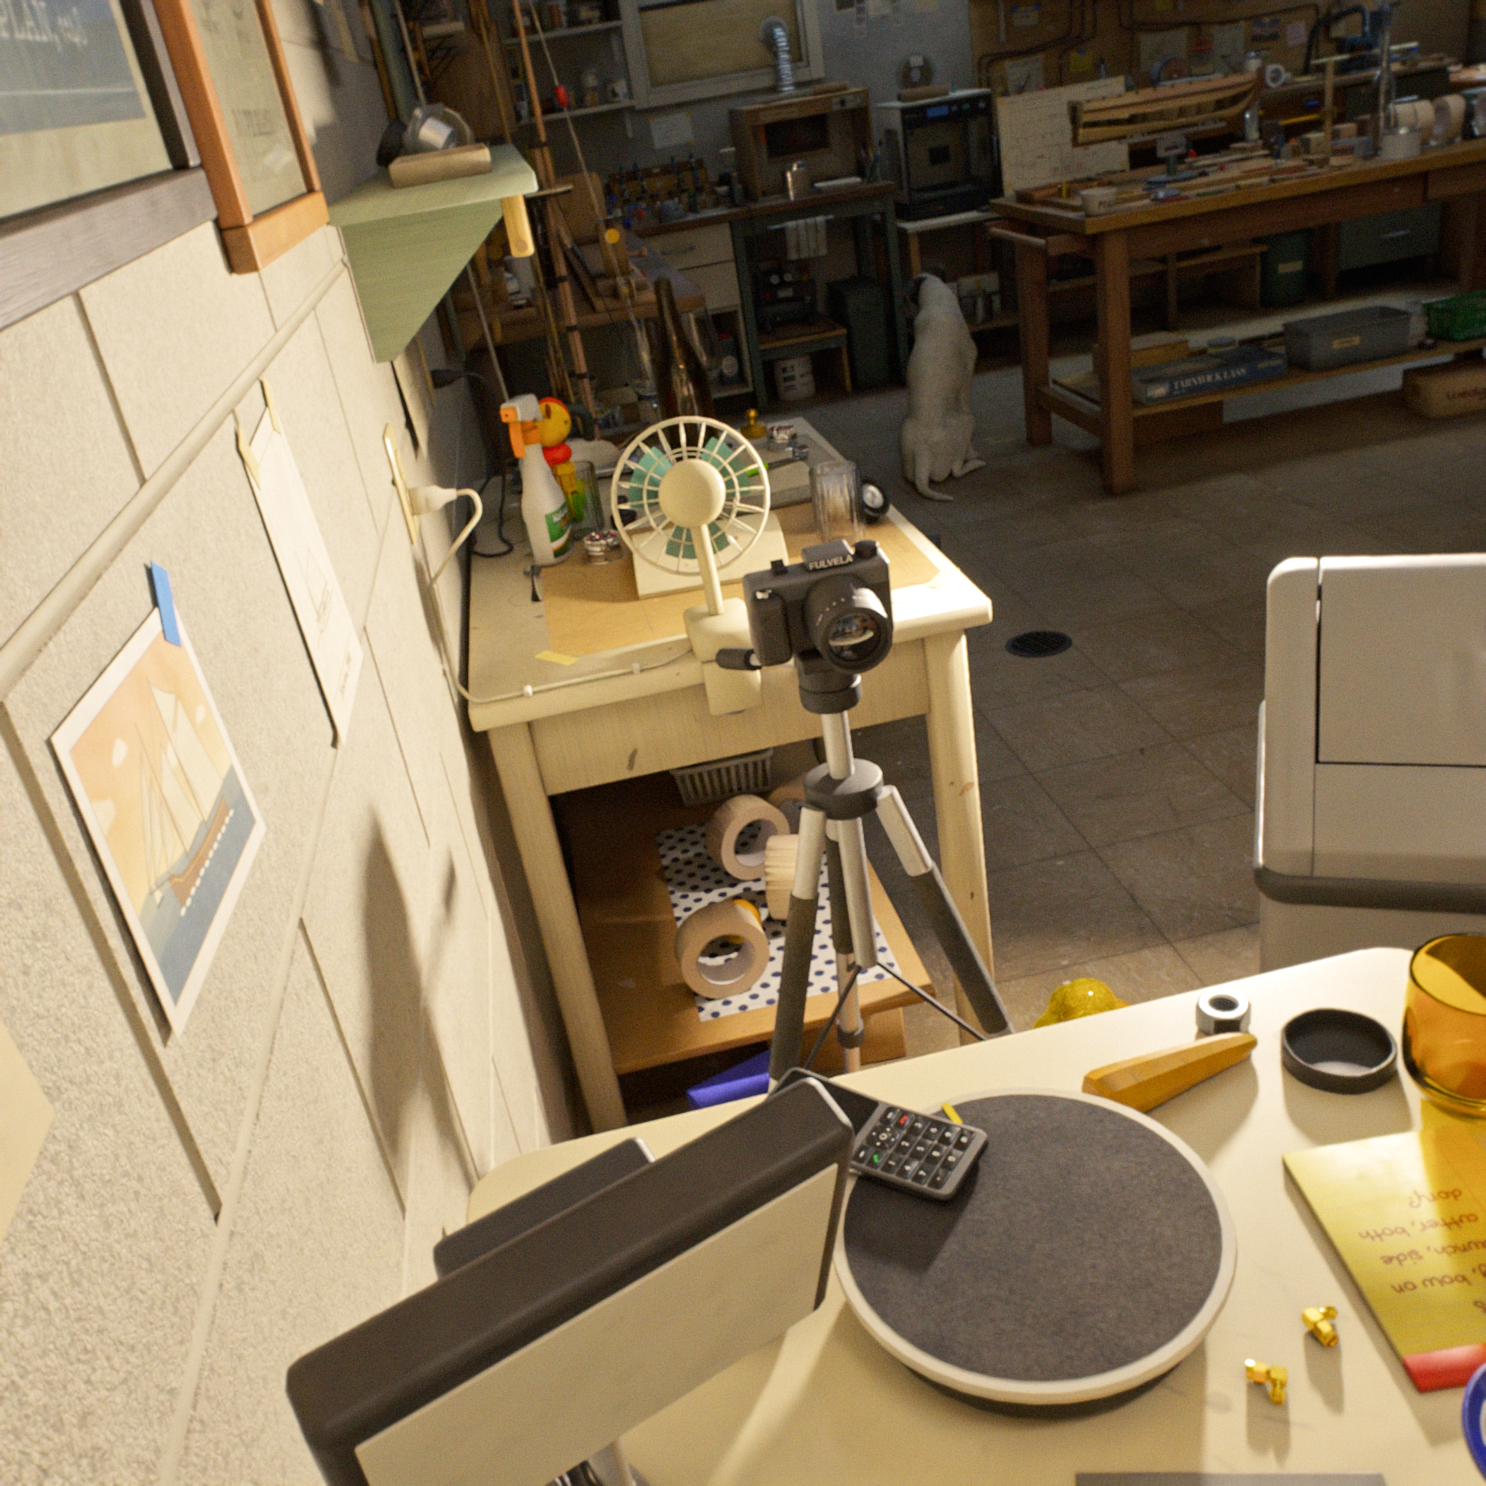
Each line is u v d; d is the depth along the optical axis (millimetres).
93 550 490
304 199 1057
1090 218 3741
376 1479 299
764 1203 328
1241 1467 609
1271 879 1216
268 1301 492
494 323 2659
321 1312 551
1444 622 1196
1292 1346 658
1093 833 2478
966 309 5827
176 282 678
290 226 954
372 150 1974
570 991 1677
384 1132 728
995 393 5443
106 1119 391
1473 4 6119
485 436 3470
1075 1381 612
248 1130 517
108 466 516
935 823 2593
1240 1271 701
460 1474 323
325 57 1604
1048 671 3107
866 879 1220
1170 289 5849
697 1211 318
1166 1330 628
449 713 1423
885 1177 726
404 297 1396
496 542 2013
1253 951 2112
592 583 1782
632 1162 351
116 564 501
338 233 1366
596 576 1805
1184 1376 653
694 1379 373
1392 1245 694
